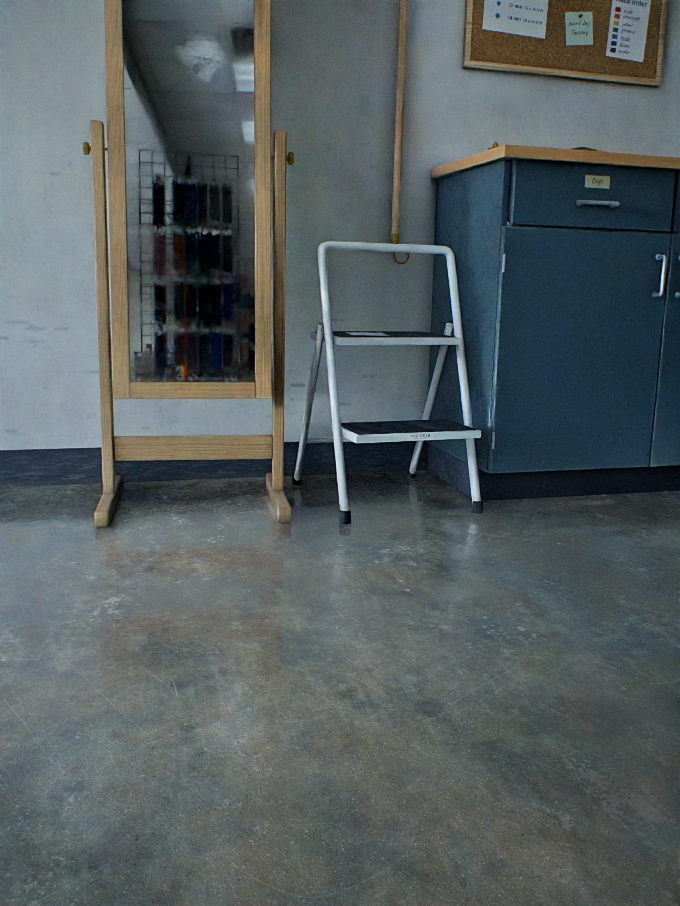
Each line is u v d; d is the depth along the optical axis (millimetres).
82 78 2159
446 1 2371
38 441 2305
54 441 2317
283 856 846
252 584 1604
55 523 1971
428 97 2411
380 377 2539
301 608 1491
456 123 2448
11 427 2279
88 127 2185
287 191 2355
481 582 1644
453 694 1190
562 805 940
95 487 2318
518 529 2011
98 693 1169
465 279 2290
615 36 2515
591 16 2482
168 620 1425
